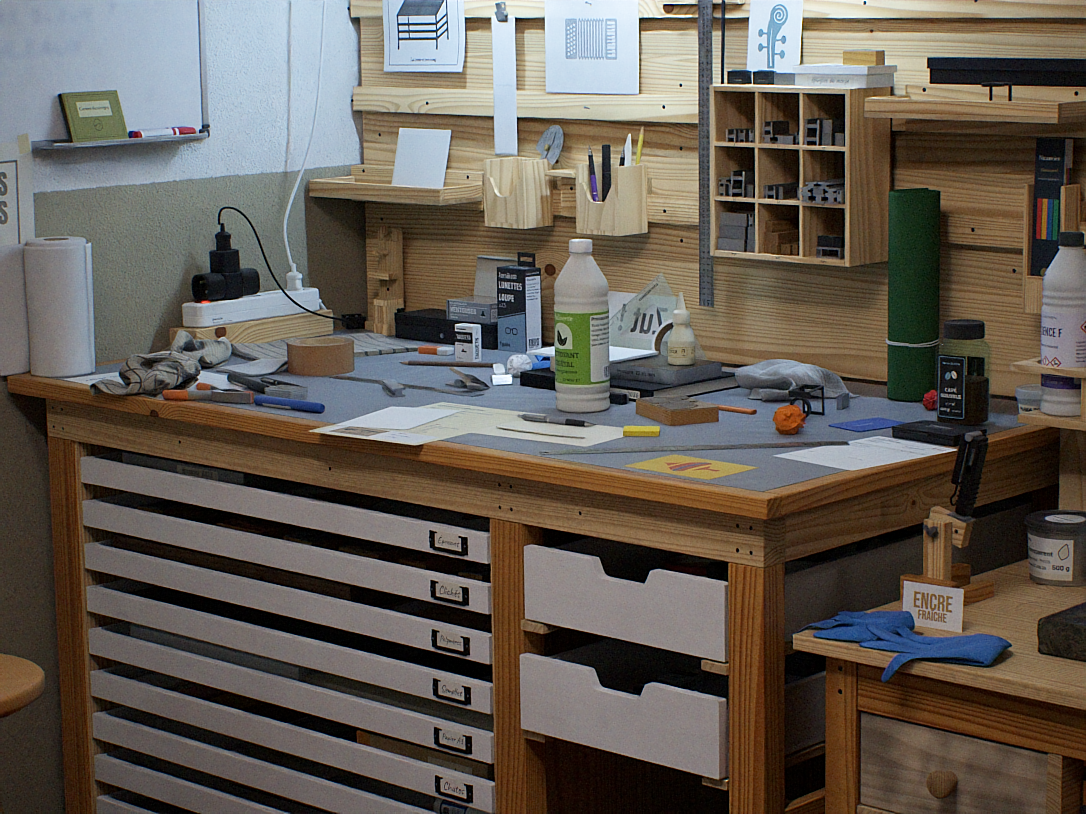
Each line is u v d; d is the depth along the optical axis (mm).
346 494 3995
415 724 3723
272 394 4022
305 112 4701
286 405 3876
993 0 3793
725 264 4234
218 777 4237
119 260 4422
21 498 4322
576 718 3471
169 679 4271
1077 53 3729
